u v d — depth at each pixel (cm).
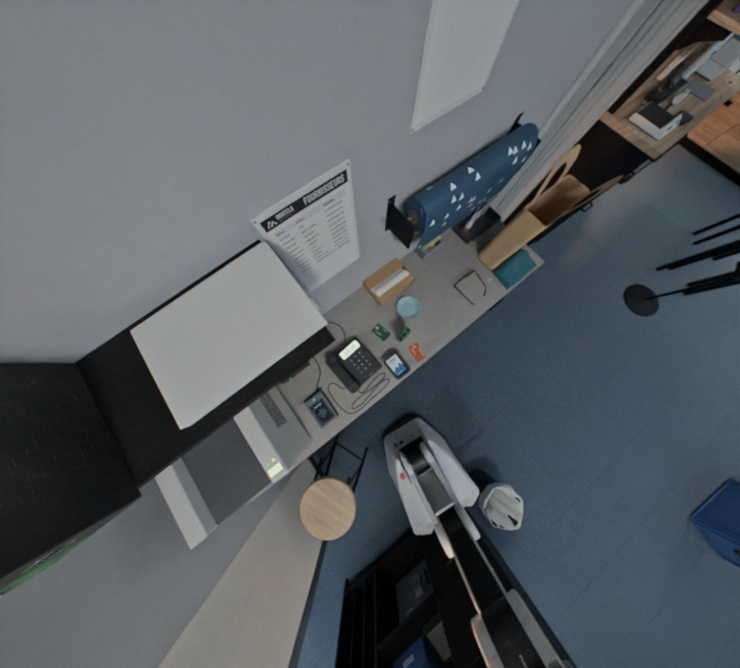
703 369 164.4
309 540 100.6
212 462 56.4
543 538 141.6
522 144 51.2
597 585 135.1
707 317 173.8
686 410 157.9
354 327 84.1
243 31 16.3
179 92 16.8
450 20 24.9
